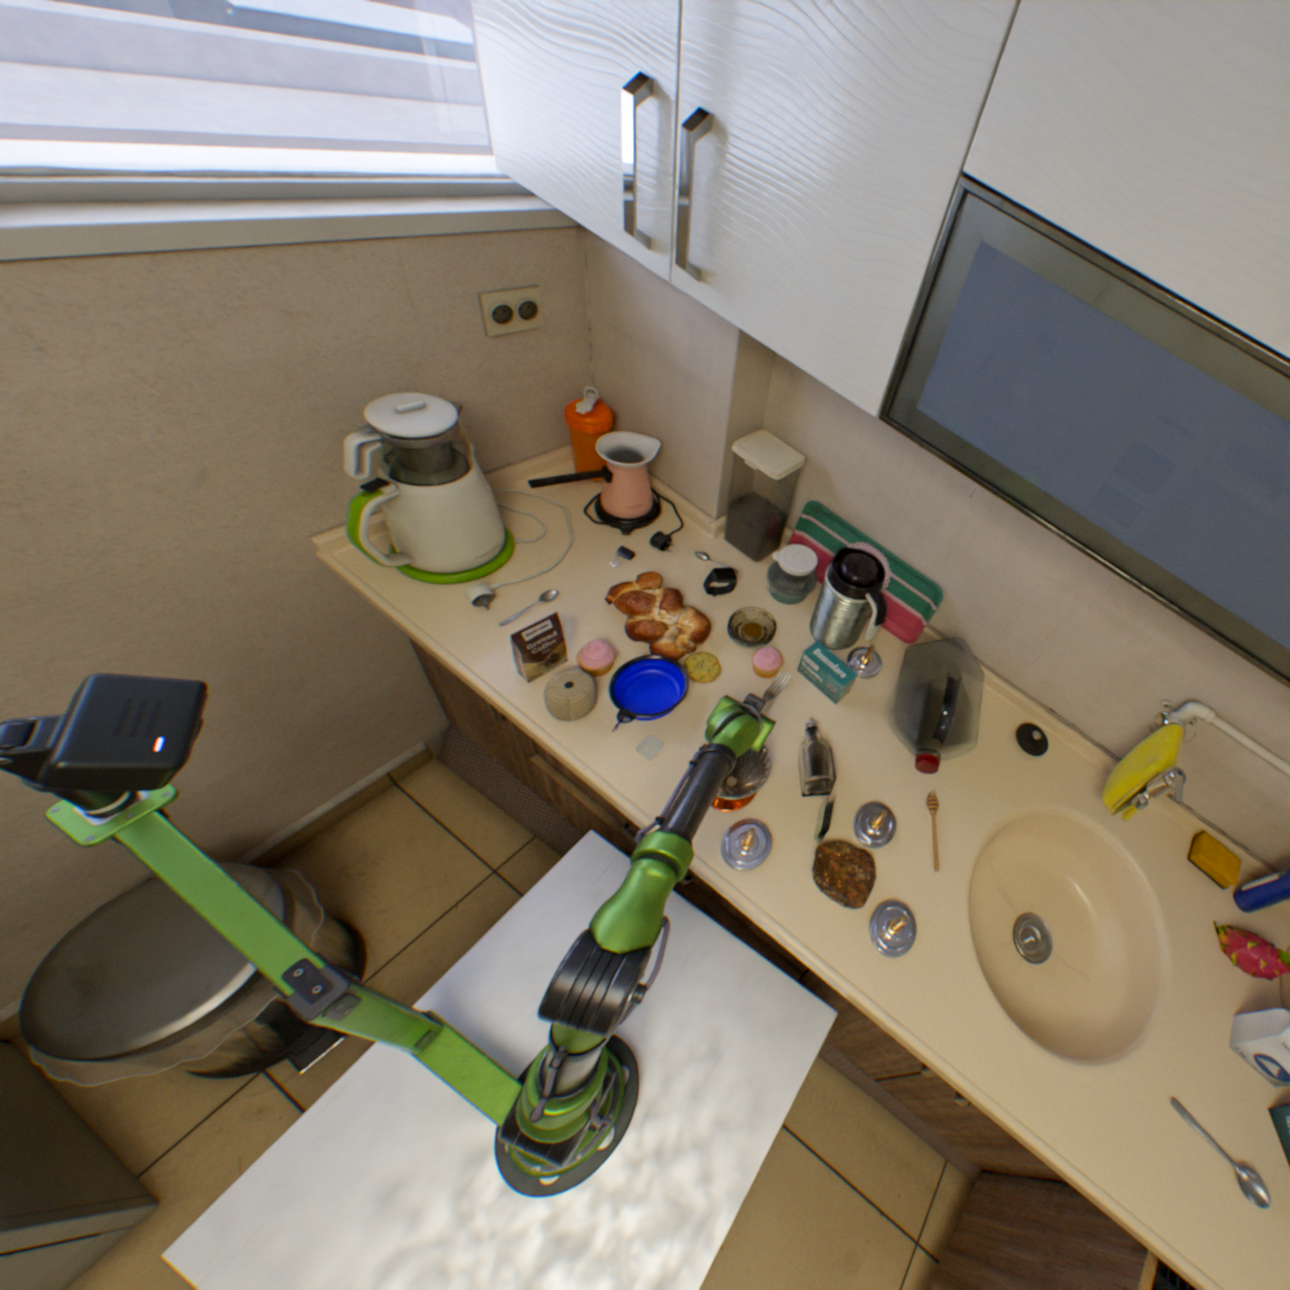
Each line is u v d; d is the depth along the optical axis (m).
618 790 0.951
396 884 1.421
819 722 1.160
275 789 1.261
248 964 0.965
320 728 1.265
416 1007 0.837
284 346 0.836
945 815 1.123
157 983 0.916
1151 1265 0.823
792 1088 0.920
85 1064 1.100
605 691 1.051
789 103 0.655
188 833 1.152
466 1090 0.745
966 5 0.534
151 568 0.858
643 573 1.183
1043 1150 0.832
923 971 0.932
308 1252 0.678
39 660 0.814
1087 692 1.265
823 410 1.208
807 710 1.168
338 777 1.388
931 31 0.557
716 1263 1.206
